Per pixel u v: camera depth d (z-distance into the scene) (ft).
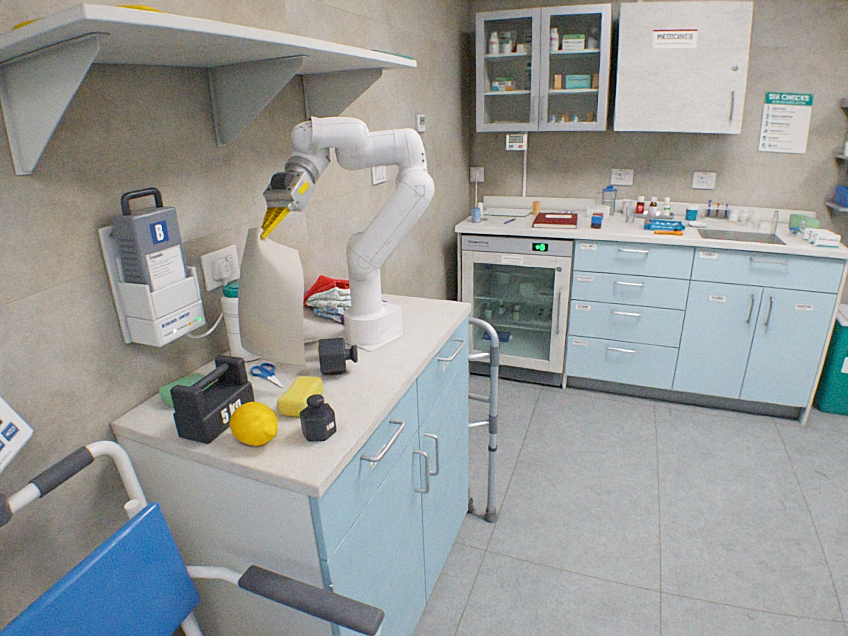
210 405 3.031
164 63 3.164
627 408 8.448
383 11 6.098
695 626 4.637
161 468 3.151
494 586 5.293
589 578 5.314
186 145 3.572
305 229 5.098
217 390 3.202
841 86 7.310
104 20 1.784
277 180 3.454
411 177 3.546
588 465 7.116
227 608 3.519
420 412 4.054
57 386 2.834
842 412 7.783
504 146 9.792
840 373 7.586
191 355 3.850
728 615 4.703
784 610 4.652
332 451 2.872
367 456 3.096
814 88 7.491
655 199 8.728
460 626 4.854
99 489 3.155
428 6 7.378
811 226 7.460
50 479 2.352
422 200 3.569
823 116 7.580
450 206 9.321
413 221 3.627
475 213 8.780
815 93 7.511
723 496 6.333
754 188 8.394
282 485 2.704
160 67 3.257
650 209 8.802
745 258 7.176
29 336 2.647
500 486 6.788
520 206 10.020
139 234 2.972
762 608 4.719
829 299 6.890
